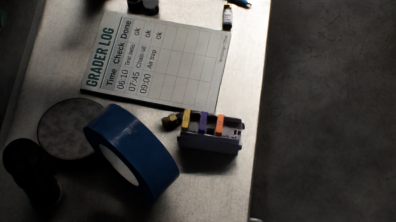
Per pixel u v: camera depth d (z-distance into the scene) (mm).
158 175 838
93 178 946
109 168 952
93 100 1000
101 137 834
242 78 1014
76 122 967
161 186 853
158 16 1065
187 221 918
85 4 1076
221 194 934
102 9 1071
